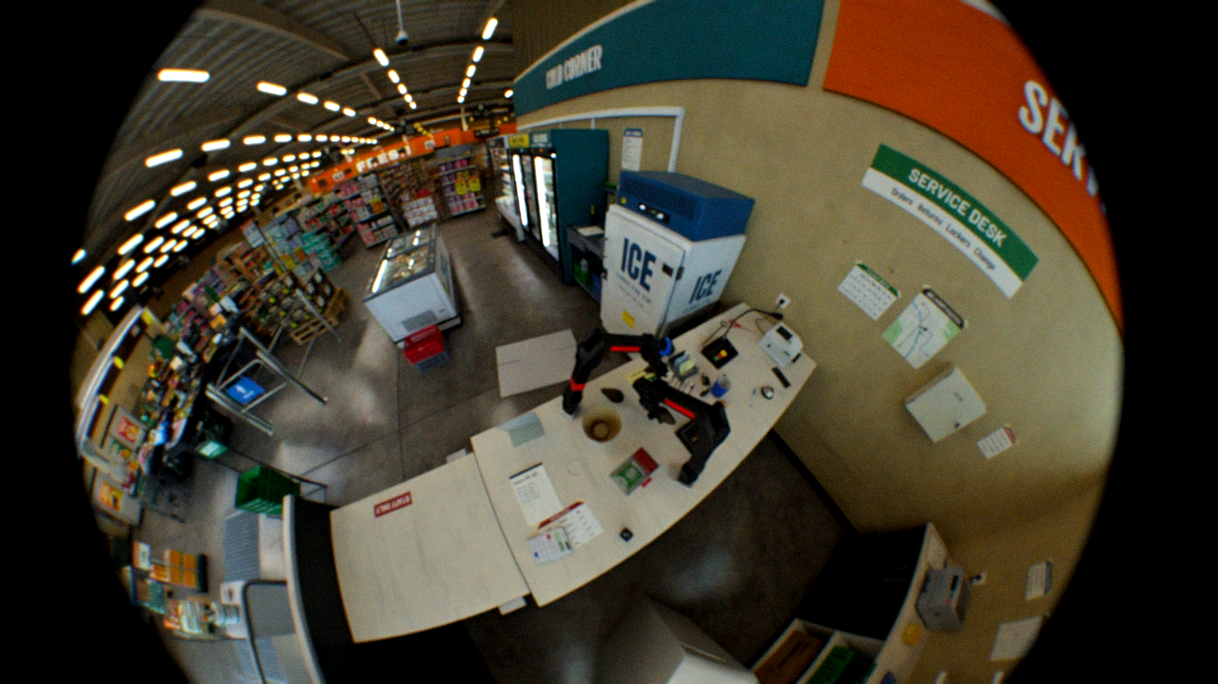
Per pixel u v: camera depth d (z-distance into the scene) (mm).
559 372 2228
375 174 3735
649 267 1391
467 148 4653
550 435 933
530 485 788
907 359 671
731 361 1215
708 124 1137
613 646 762
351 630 277
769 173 1010
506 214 4285
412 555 557
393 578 480
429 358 2099
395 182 5583
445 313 2357
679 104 1200
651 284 1446
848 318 950
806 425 1412
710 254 1250
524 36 2020
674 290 1365
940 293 440
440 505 703
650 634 649
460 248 4117
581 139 1849
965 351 359
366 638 281
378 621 348
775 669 472
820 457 1334
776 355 1197
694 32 710
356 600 371
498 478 802
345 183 3231
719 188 1216
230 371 1368
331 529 518
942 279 414
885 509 808
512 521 701
